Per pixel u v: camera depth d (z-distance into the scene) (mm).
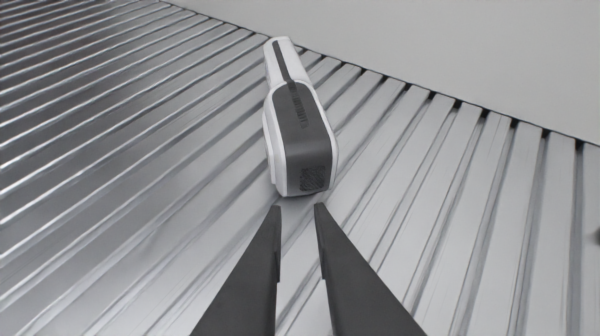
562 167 316
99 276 234
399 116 366
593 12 278
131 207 275
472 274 246
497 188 309
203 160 307
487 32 332
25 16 526
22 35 478
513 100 359
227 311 87
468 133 348
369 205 275
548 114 348
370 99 388
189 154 312
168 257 241
